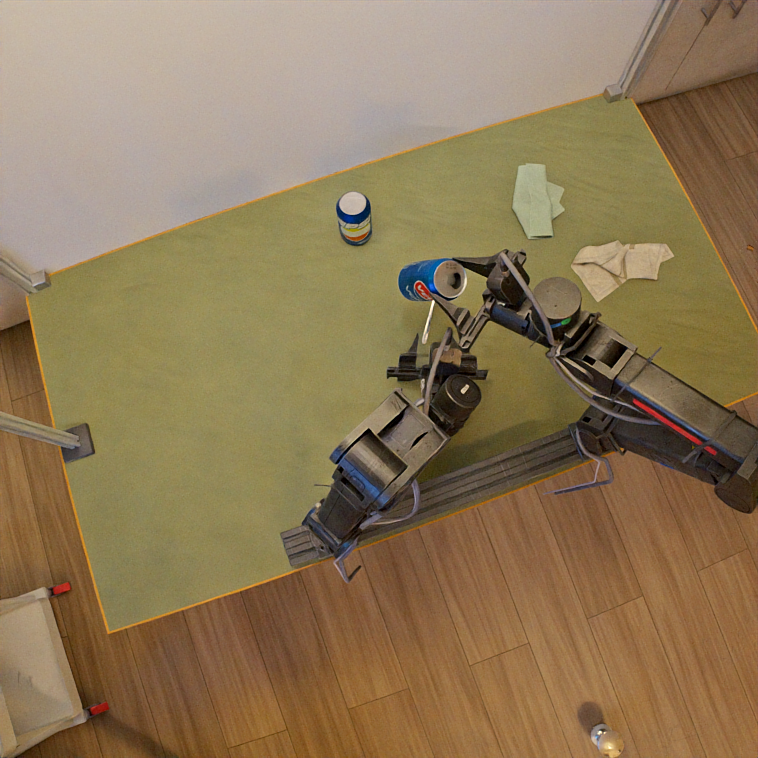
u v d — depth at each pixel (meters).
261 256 1.236
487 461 1.104
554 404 1.157
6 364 1.957
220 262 1.235
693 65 1.889
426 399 0.943
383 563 1.797
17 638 1.668
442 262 0.927
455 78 1.111
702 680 1.697
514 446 1.140
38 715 1.618
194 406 1.167
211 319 1.207
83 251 1.209
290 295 1.215
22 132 0.862
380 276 1.222
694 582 1.764
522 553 1.797
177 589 1.088
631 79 1.243
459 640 1.742
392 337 1.192
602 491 1.834
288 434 1.152
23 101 0.811
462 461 1.135
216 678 1.724
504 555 1.796
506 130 1.297
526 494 1.837
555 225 1.243
